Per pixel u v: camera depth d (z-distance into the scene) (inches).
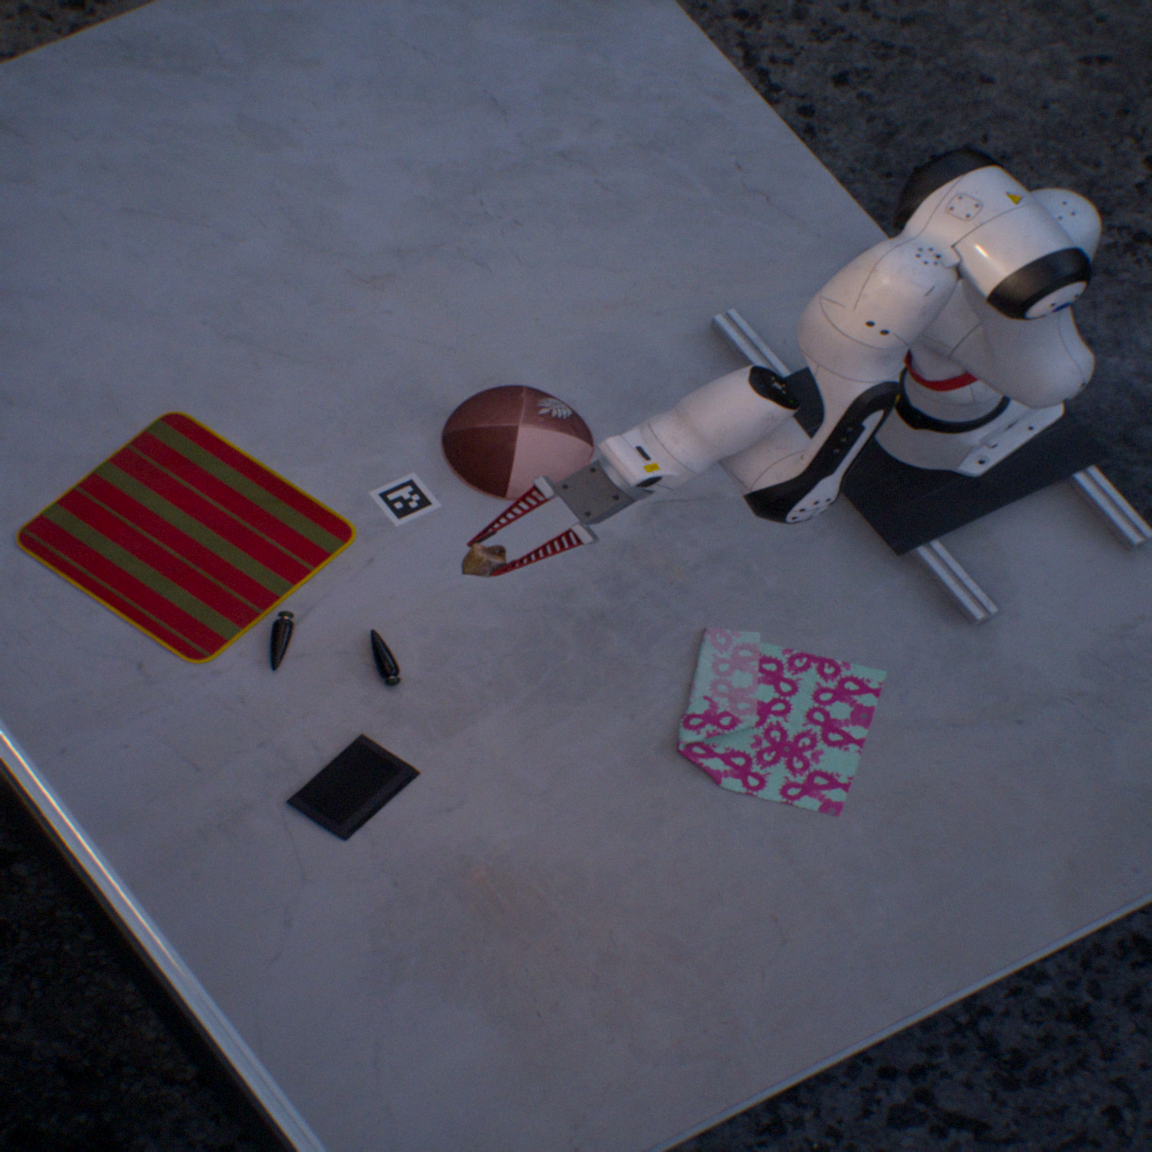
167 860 134.64
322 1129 130.67
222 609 138.96
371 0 151.28
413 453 142.45
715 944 134.60
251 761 136.52
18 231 145.54
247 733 136.99
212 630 138.56
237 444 142.12
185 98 148.68
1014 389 128.88
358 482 141.76
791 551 141.68
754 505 125.94
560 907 134.83
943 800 137.63
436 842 135.61
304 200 146.99
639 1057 132.57
